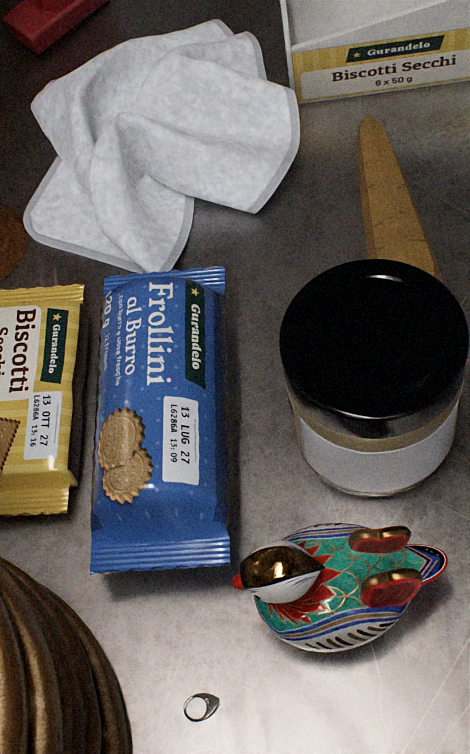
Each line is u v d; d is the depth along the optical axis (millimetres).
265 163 518
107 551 416
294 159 539
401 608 393
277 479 453
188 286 445
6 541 455
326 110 552
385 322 392
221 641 422
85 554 448
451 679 403
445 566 394
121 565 412
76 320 481
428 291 395
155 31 598
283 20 533
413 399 374
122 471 403
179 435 408
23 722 302
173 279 444
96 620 433
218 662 418
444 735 393
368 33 515
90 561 415
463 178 519
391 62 533
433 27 515
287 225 519
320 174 532
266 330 491
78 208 539
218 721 407
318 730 400
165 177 522
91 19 610
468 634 410
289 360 389
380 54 528
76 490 463
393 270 402
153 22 602
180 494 397
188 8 603
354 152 536
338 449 404
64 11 590
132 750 406
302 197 526
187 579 436
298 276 503
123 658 424
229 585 433
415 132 537
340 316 395
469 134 532
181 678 417
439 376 377
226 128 546
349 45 521
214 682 414
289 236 515
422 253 465
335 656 413
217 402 429
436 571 393
